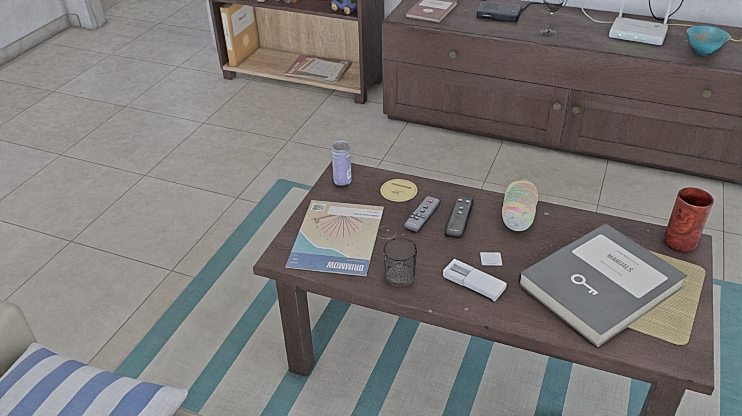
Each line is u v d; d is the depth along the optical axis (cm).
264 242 249.4
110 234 255.7
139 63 368.2
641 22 267.4
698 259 172.2
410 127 310.7
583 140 278.6
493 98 283.6
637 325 155.0
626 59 252.2
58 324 220.6
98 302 228.0
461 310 160.3
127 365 206.2
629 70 254.2
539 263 165.6
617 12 284.0
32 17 383.7
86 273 239.2
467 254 175.6
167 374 203.2
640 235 179.9
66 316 223.3
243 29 343.5
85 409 130.6
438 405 192.6
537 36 267.4
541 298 161.1
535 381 198.3
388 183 200.3
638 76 254.3
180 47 382.9
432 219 187.1
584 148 280.5
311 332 214.9
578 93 267.3
